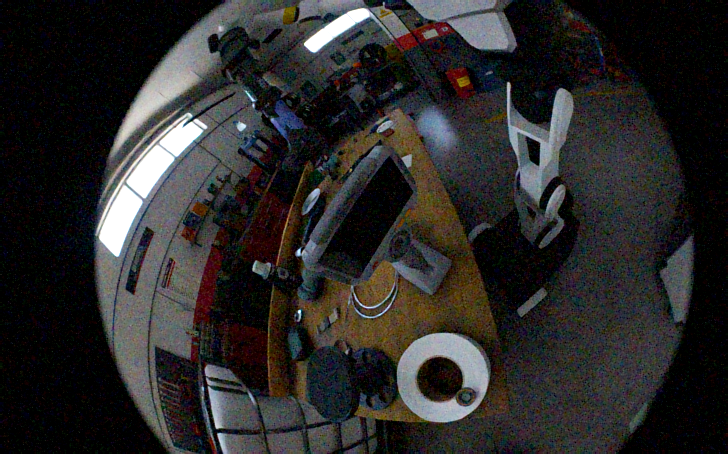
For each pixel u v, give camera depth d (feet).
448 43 4.636
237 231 7.087
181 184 4.269
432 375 0.959
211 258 5.621
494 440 1.930
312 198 2.844
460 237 1.238
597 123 2.422
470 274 1.101
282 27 4.890
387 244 0.825
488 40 0.454
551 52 0.278
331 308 1.654
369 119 11.632
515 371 2.490
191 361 2.990
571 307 2.306
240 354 4.073
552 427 1.385
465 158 5.163
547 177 1.341
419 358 0.890
